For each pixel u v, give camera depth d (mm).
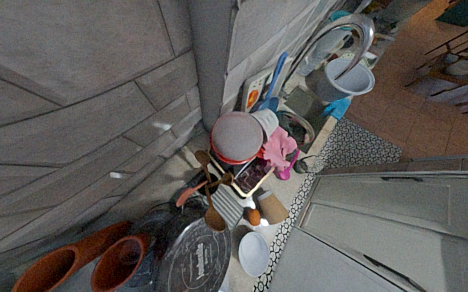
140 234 358
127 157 345
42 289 294
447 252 760
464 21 3363
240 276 465
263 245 472
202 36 240
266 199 497
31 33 144
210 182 476
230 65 252
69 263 340
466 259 726
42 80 164
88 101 205
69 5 147
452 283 712
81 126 216
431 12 3546
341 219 1133
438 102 2533
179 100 353
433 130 2285
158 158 489
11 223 270
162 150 466
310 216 1381
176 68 273
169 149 505
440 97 2584
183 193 331
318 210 1356
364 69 812
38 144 201
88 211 399
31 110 175
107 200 429
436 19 3441
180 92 330
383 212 958
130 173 423
